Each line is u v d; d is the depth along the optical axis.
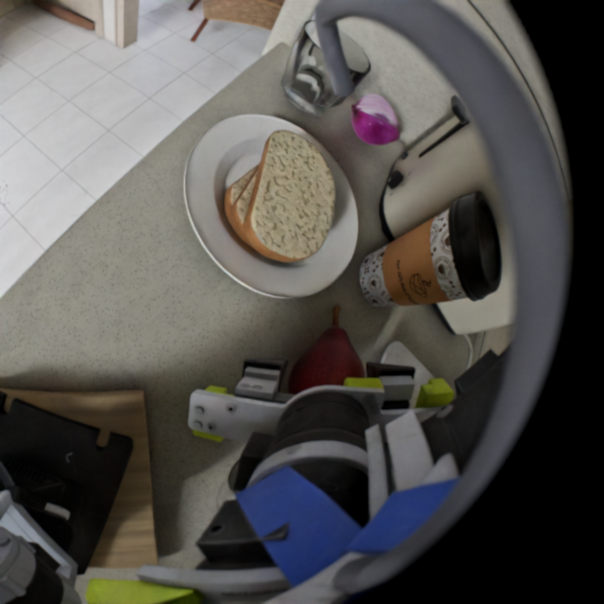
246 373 0.167
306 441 0.079
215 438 0.149
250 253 0.245
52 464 0.170
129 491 0.173
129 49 1.570
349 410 0.094
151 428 0.205
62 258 0.247
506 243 0.116
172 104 1.435
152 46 1.592
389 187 0.271
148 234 0.258
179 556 0.155
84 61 1.517
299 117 0.319
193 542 0.162
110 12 1.381
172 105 1.433
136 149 1.331
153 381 0.218
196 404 0.155
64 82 1.454
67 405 0.195
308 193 0.228
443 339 0.234
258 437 0.106
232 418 0.141
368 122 0.275
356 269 0.259
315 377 0.174
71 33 1.611
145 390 0.215
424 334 0.236
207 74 1.534
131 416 0.196
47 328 0.227
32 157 1.289
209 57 1.591
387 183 0.262
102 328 0.230
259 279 0.234
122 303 0.238
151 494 0.173
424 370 0.205
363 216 0.280
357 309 0.245
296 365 0.201
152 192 0.271
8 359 0.215
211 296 0.244
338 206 0.265
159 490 0.184
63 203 1.224
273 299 0.245
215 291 0.245
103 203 0.265
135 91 1.452
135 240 0.256
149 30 1.651
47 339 0.224
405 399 0.101
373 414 0.096
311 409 0.104
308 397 0.118
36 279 0.239
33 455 0.171
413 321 0.242
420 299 0.175
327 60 0.062
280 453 0.081
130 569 0.145
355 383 0.115
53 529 0.109
